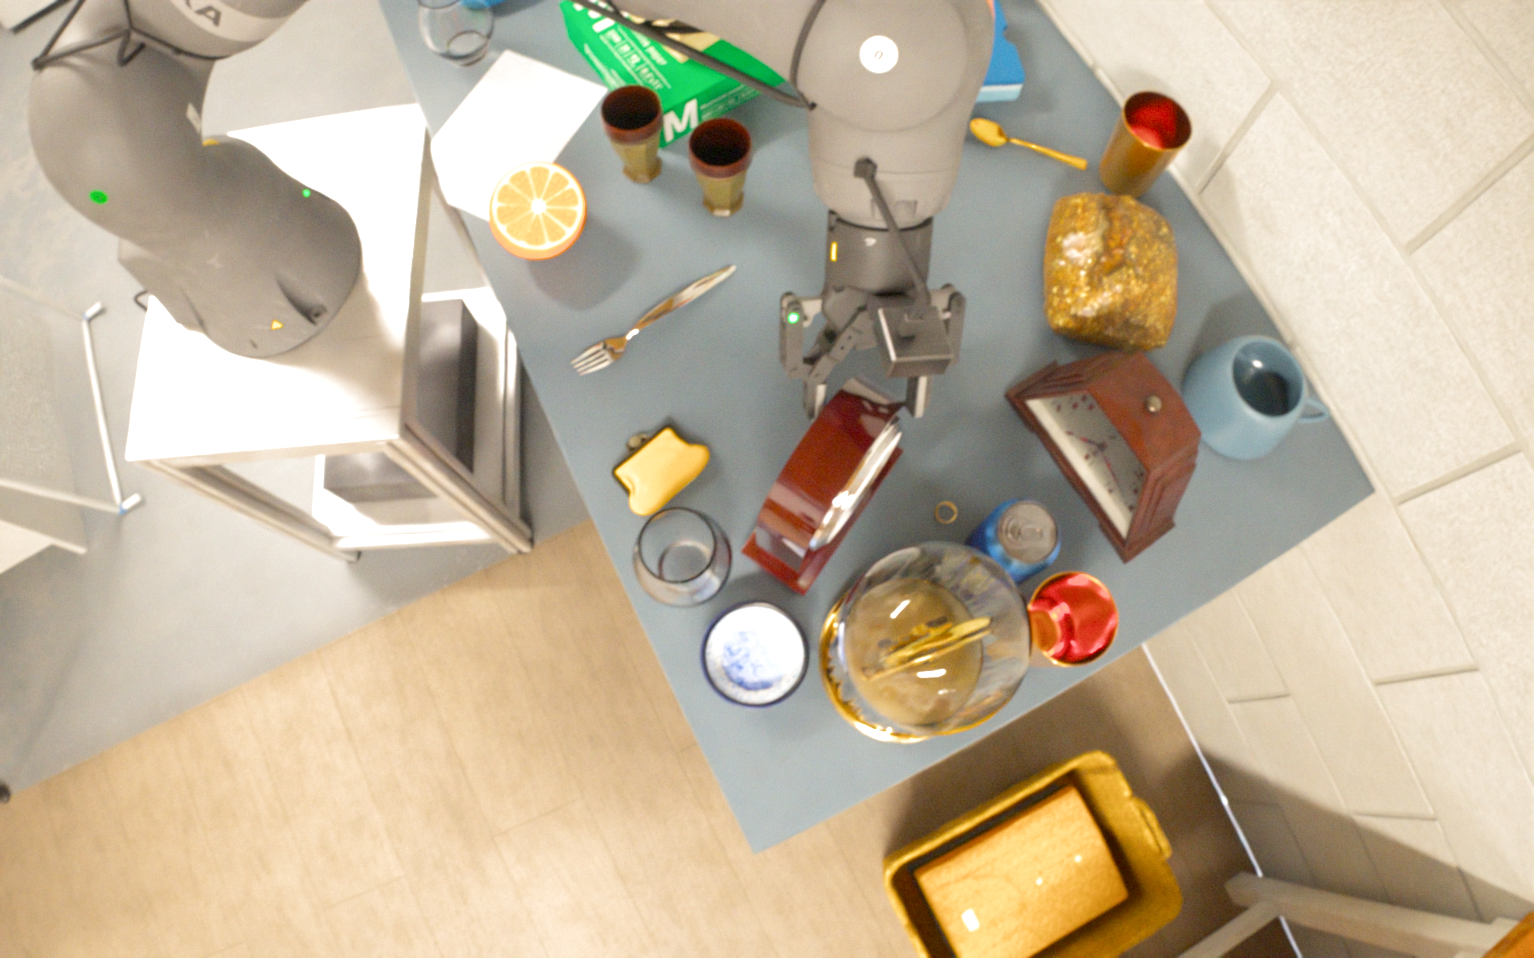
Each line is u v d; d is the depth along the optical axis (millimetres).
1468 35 557
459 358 1513
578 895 1498
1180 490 798
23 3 2026
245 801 1533
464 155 989
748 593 851
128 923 1455
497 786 1551
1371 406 844
